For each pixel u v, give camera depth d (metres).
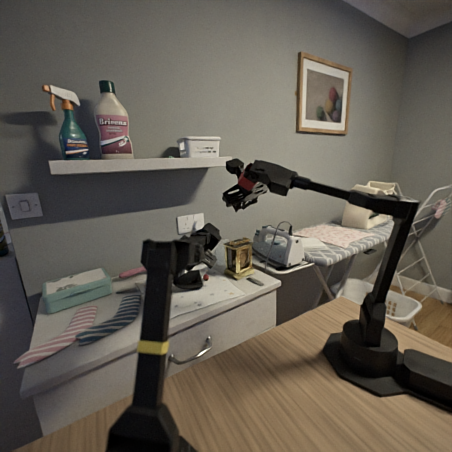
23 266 0.849
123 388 0.628
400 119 2.204
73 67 0.834
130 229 1.034
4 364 0.941
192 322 0.703
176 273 0.410
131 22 0.908
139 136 0.991
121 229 1.013
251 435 0.475
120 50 0.903
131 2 0.899
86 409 0.584
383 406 0.520
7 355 0.941
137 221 1.045
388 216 2.109
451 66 1.883
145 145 1.010
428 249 2.193
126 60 0.919
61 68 0.817
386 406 0.519
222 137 1.212
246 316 0.844
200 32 1.060
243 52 1.197
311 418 0.501
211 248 0.668
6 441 0.988
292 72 1.401
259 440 0.466
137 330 0.658
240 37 1.174
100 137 0.828
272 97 1.349
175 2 0.983
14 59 0.752
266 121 1.354
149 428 0.336
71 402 0.562
